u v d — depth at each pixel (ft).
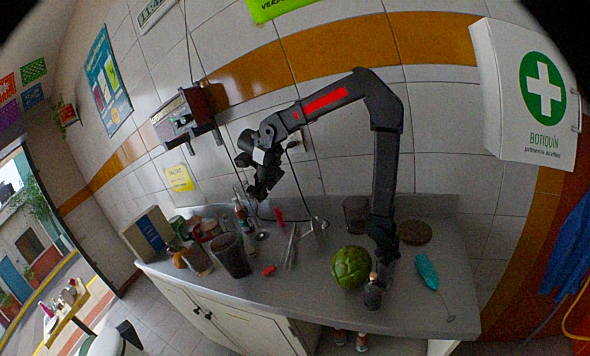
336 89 1.004
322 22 1.157
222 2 1.204
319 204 2.423
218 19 1.369
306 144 2.063
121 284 7.962
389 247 1.462
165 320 5.967
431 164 1.585
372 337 2.358
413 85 1.228
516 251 1.459
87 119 3.458
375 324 1.240
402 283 1.410
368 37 1.112
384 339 2.270
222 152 2.583
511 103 0.619
